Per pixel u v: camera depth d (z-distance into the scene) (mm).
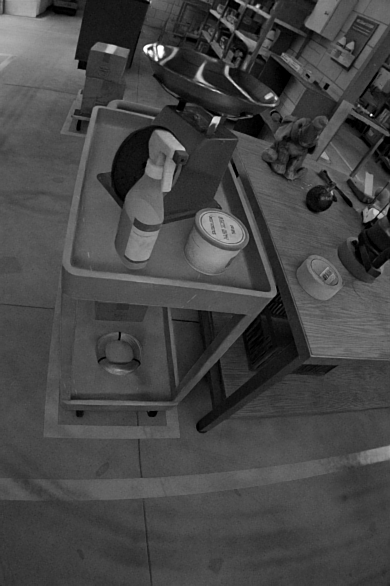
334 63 2133
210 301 639
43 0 3714
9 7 3511
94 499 1057
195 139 636
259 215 913
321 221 1017
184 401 1394
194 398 1419
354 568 1228
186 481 1213
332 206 1124
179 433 1310
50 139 2029
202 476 1246
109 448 1175
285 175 1091
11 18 3485
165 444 1264
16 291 1358
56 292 1434
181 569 1025
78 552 941
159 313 1409
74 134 2156
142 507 1103
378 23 1662
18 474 1001
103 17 2476
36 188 1729
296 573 1144
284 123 1040
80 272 521
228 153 708
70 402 1021
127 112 887
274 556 1159
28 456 1046
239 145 1115
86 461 1118
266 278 692
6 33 3041
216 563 1076
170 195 711
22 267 1431
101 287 553
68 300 586
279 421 1513
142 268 648
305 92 2046
